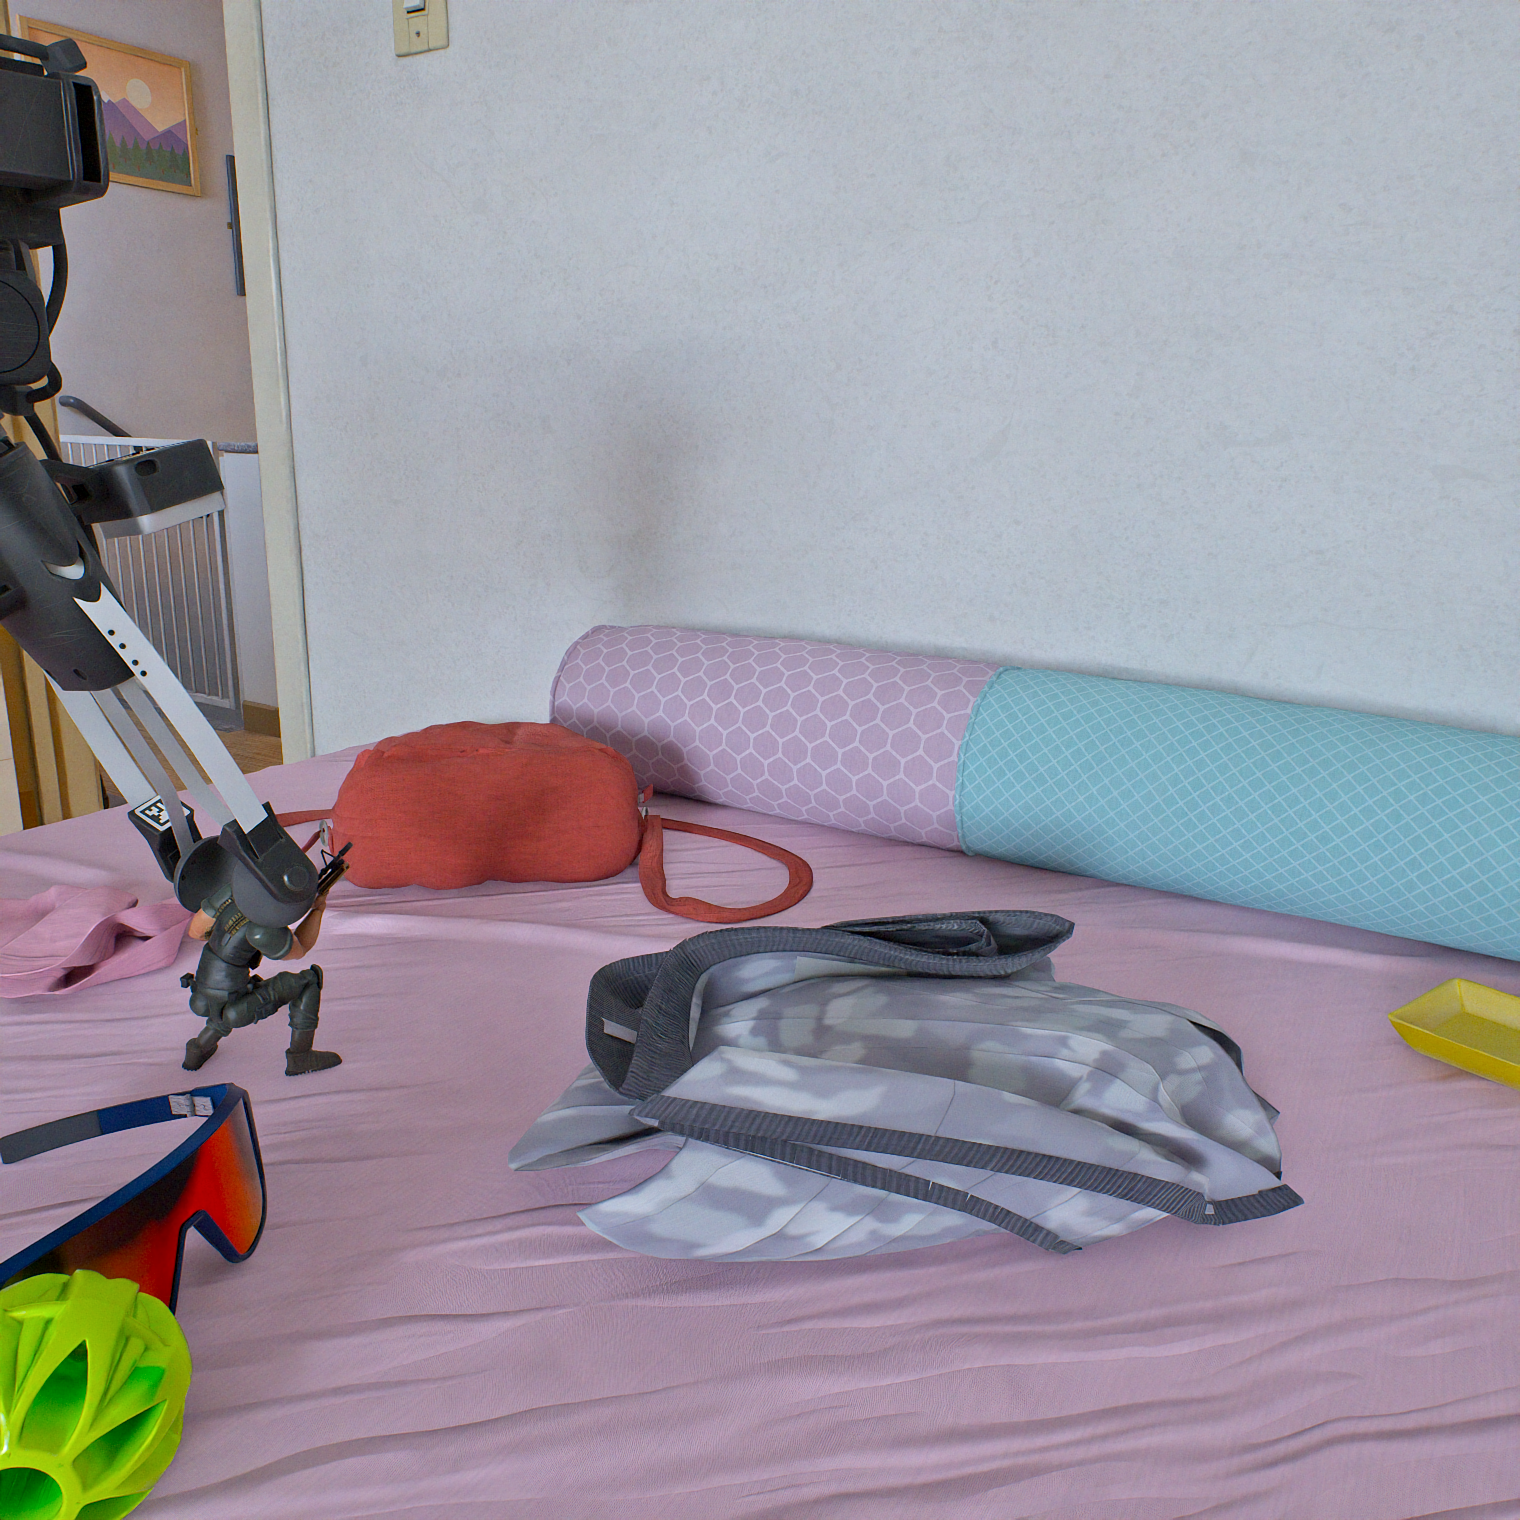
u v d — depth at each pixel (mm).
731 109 1112
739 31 1093
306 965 755
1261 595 960
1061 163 972
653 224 1180
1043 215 988
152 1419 358
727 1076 488
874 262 1071
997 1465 401
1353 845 788
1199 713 862
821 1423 417
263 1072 631
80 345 3950
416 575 1447
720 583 1224
